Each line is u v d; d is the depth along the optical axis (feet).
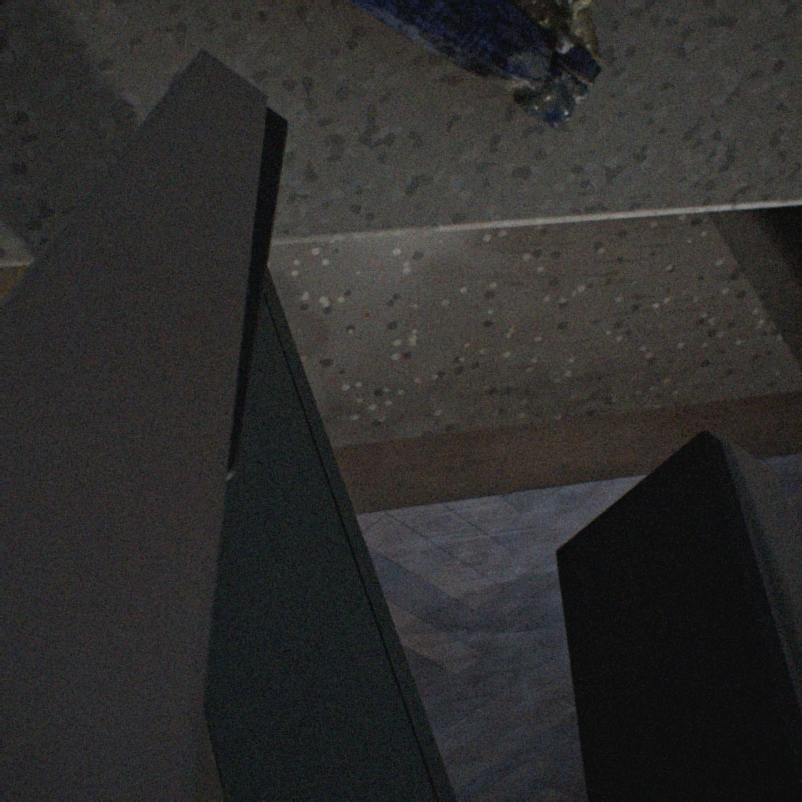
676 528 0.298
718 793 0.246
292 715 0.685
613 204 0.904
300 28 0.752
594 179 0.885
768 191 0.936
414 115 0.812
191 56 0.745
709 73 0.852
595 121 0.853
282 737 0.676
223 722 0.678
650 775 0.262
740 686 0.256
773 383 5.651
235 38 0.745
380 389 5.032
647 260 4.965
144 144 0.213
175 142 0.221
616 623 0.297
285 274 4.541
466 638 6.291
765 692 0.250
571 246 4.814
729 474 0.302
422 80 0.797
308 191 0.829
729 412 5.659
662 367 5.388
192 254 0.198
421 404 5.148
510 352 5.091
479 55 0.741
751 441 5.823
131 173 0.203
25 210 0.782
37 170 0.767
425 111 0.813
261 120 0.253
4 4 0.696
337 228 0.854
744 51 0.848
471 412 5.255
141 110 0.759
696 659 0.270
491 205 0.876
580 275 4.922
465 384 5.140
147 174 0.207
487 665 6.496
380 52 0.777
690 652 0.272
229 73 0.259
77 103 0.745
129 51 0.733
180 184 0.212
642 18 0.810
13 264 0.807
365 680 0.706
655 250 4.941
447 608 6.088
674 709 0.267
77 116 0.751
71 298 0.169
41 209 0.785
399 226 0.867
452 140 0.833
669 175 0.901
